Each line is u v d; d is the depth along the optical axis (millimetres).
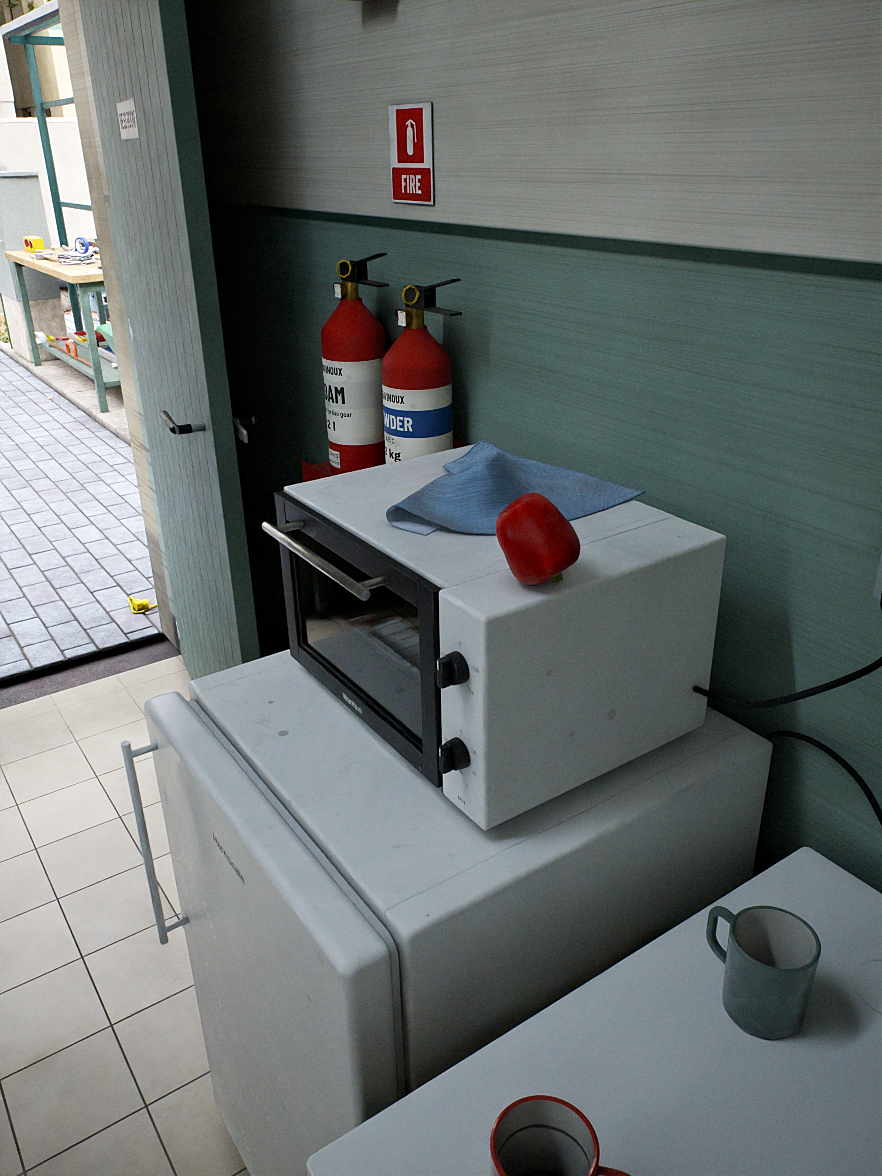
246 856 983
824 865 1070
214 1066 1471
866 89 851
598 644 940
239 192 1996
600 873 986
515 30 1198
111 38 1896
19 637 3189
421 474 1205
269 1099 1196
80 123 2519
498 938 923
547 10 1144
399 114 1444
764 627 1110
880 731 1013
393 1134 789
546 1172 751
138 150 1853
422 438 1462
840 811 1086
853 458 956
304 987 927
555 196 1215
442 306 1486
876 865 1063
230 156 1987
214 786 1054
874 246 882
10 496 4489
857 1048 855
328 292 1784
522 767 939
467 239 1390
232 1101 1419
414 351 1421
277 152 1810
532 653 889
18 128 10912
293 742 1120
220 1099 1504
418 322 1427
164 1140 1560
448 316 1480
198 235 1563
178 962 1900
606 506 1083
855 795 1063
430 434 1462
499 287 1357
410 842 956
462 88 1312
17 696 2916
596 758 1005
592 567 933
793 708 1105
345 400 1605
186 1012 1790
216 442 1710
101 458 5033
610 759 1020
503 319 1368
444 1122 798
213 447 1721
